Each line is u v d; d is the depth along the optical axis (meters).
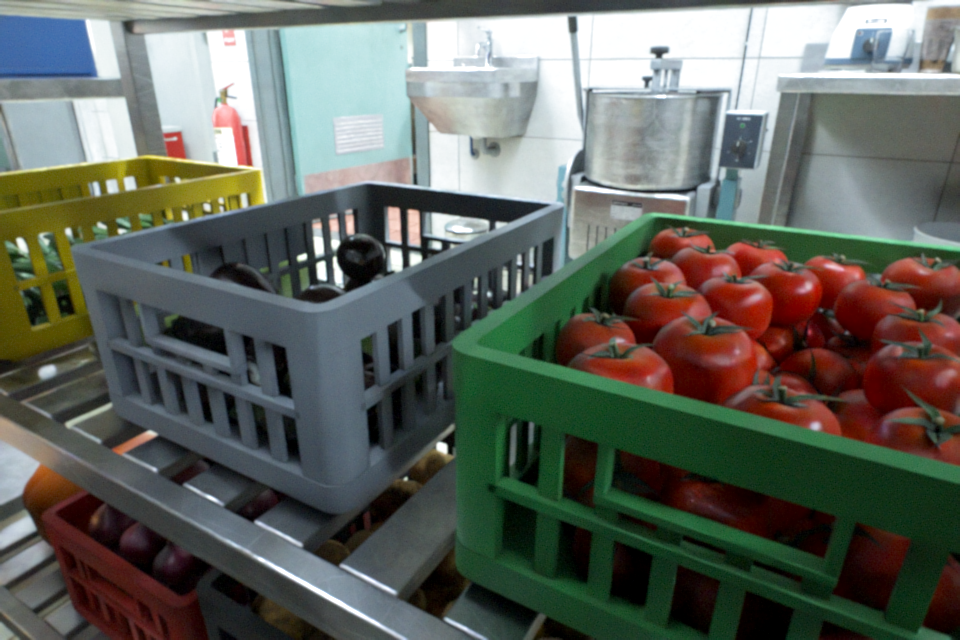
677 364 0.363
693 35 2.112
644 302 0.426
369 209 0.832
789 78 1.467
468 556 0.381
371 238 0.717
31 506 0.909
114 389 0.559
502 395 0.323
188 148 6.088
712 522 0.295
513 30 2.433
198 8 0.812
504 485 0.348
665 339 0.374
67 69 1.481
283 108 3.375
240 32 3.183
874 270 0.550
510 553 0.376
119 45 1.022
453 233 2.471
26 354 0.704
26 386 0.645
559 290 0.439
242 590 0.762
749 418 0.267
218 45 3.296
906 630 0.258
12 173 0.890
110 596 0.755
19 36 1.389
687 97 1.738
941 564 0.242
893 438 0.285
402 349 0.473
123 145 4.135
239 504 0.484
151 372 0.600
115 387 0.556
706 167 1.870
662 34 2.161
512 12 0.672
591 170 1.958
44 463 0.567
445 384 0.545
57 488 0.916
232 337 0.438
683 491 0.322
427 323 0.495
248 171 0.907
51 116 4.184
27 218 0.667
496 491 0.350
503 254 0.577
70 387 0.642
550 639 0.594
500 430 0.340
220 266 0.601
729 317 0.448
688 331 0.369
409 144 4.214
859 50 1.588
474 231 2.459
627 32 2.218
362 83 3.741
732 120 1.730
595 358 0.334
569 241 2.224
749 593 0.322
